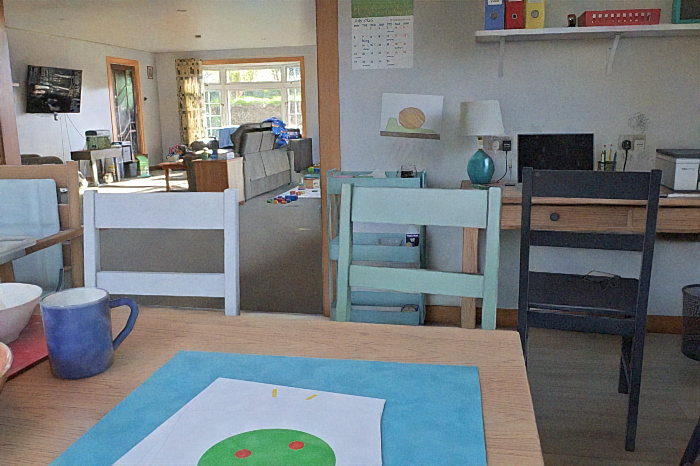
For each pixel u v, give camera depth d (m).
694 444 1.501
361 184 2.673
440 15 2.789
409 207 1.395
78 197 1.716
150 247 4.982
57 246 1.711
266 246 4.942
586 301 1.946
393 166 2.978
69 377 0.727
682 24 2.376
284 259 4.486
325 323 0.917
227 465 0.536
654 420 2.057
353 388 0.692
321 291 3.659
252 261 4.442
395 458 0.549
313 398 0.667
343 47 2.911
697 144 2.671
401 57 2.862
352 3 2.858
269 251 4.759
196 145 11.423
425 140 2.920
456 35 2.792
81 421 0.629
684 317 2.822
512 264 2.953
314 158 12.022
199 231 5.640
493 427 0.604
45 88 8.916
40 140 9.056
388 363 0.760
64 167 1.708
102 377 0.737
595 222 2.286
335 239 2.905
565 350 2.686
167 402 0.664
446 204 1.364
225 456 0.550
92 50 10.233
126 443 0.581
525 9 2.511
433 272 1.383
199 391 0.690
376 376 0.723
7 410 0.654
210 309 3.344
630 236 1.750
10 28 8.372
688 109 2.650
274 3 7.159
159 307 3.400
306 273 4.080
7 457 0.561
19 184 1.688
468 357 0.780
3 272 1.410
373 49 2.882
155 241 5.220
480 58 2.791
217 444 0.571
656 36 2.611
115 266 4.361
